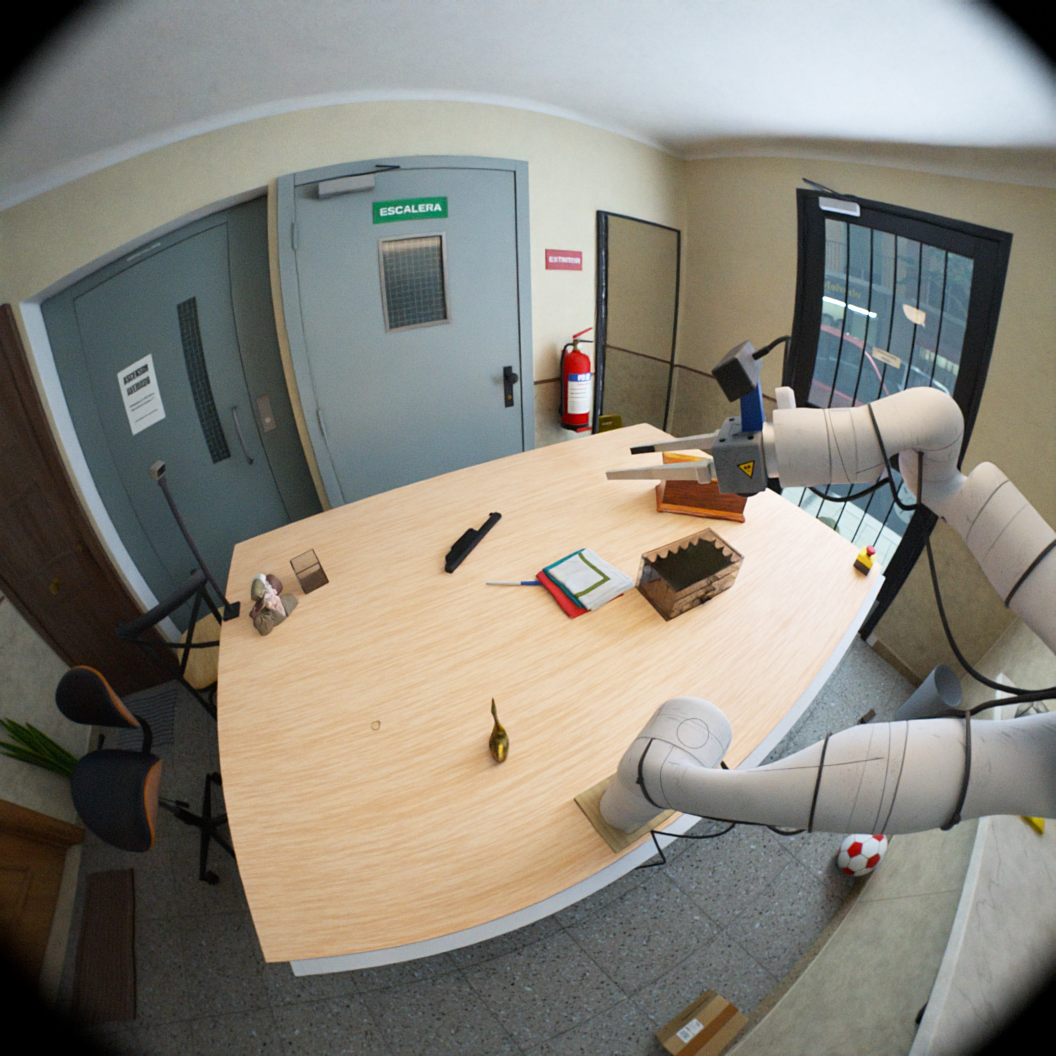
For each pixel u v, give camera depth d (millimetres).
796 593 851
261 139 503
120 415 786
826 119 428
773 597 849
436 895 351
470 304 1373
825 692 1313
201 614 1424
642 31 311
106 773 355
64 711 316
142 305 647
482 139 946
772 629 766
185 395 985
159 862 441
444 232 1138
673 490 1130
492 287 1376
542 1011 369
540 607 870
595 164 1217
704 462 321
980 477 122
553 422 1941
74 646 747
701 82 518
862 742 152
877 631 1407
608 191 1340
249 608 834
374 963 214
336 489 1466
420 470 1656
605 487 1303
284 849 357
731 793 206
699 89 571
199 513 1242
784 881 646
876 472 226
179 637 1337
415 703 661
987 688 558
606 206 1390
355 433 1405
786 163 880
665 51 387
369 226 982
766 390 1728
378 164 825
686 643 764
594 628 815
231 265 836
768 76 348
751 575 922
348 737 583
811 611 793
